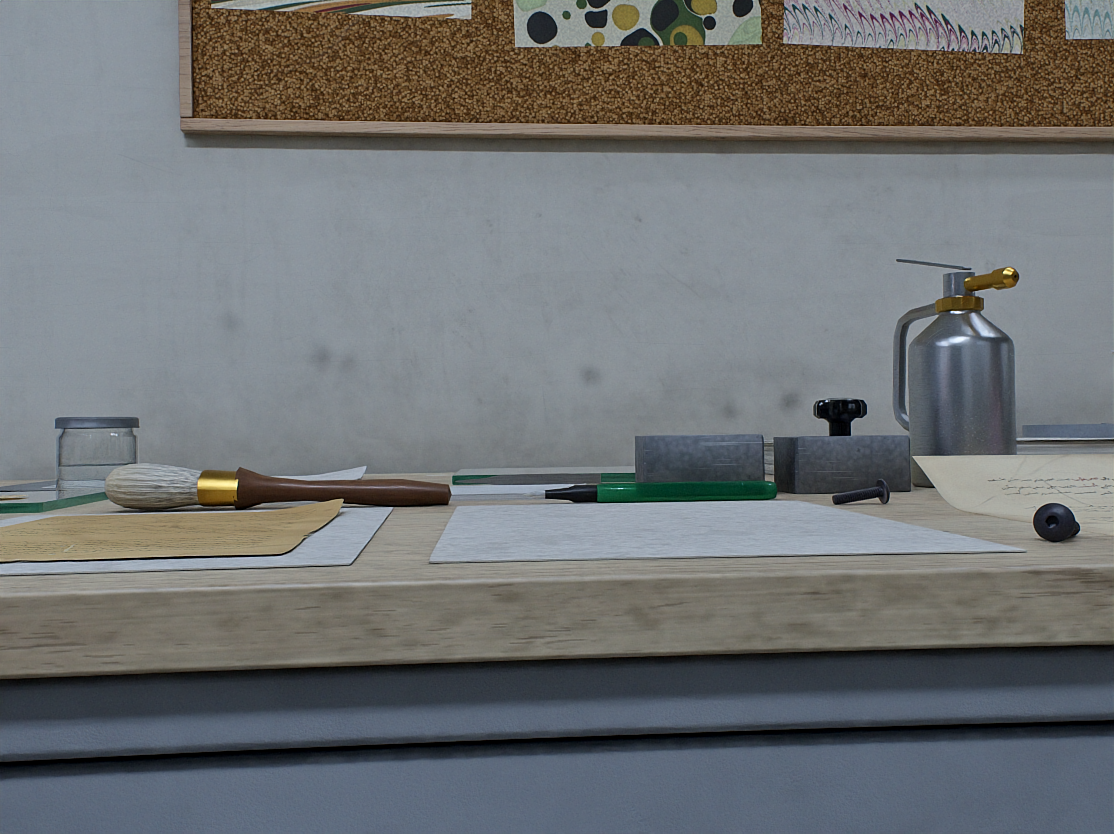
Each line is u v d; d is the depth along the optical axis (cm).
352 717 31.2
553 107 122.9
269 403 120.8
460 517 52.8
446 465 122.3
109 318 119.5
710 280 125.3
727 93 124.7
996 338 74.6
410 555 37.0
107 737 30.7
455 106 122.0
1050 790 33.4
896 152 127.5
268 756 31.6
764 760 32.7
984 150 128.4
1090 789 33.5
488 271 123.1
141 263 119.9
